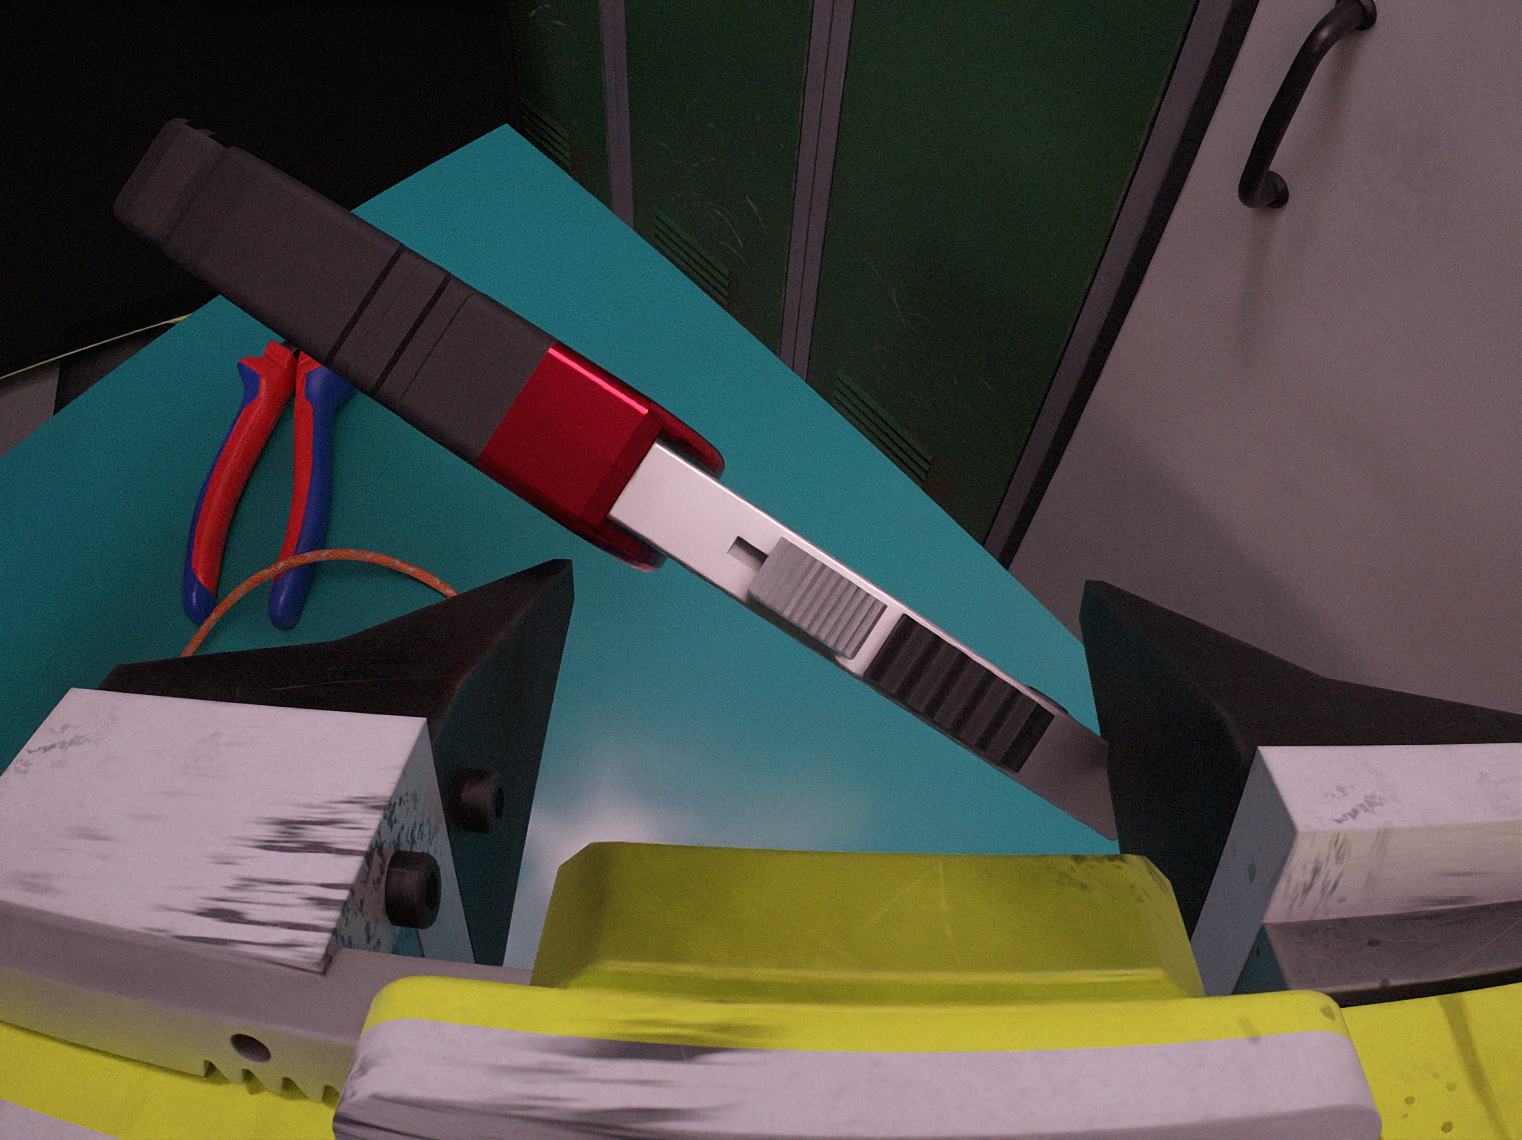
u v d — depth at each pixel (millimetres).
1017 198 762
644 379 457
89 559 405
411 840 85
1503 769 85
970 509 1078
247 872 72
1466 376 464
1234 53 569
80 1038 65
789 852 60
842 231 959
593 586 414
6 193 993
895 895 57
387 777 82
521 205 499
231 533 415
